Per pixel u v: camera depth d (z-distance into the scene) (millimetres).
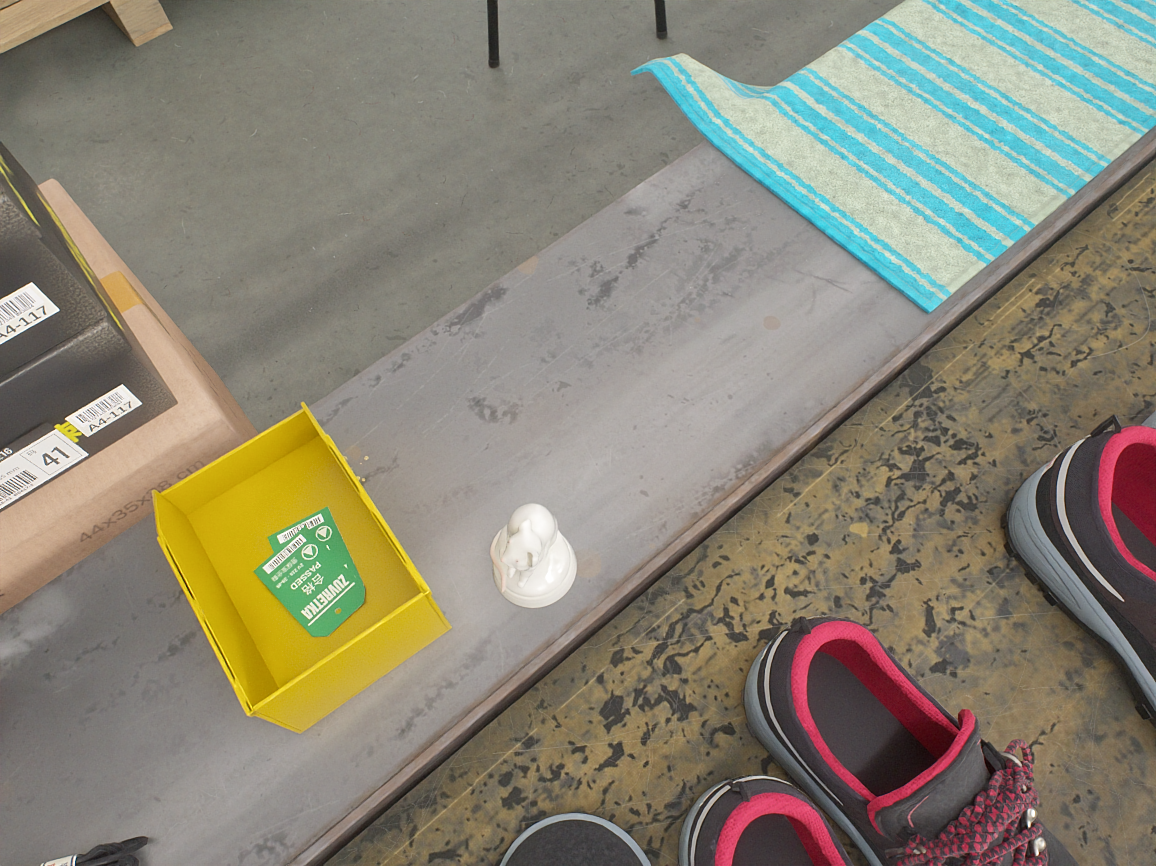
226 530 650
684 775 562
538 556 554
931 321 719
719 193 793
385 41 2028
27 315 545
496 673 597
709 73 865
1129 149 800
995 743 564
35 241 519
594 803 556
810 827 448
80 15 2114
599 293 745
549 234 1737
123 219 1798
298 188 1821
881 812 437
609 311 736
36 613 629
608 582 624
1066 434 666
